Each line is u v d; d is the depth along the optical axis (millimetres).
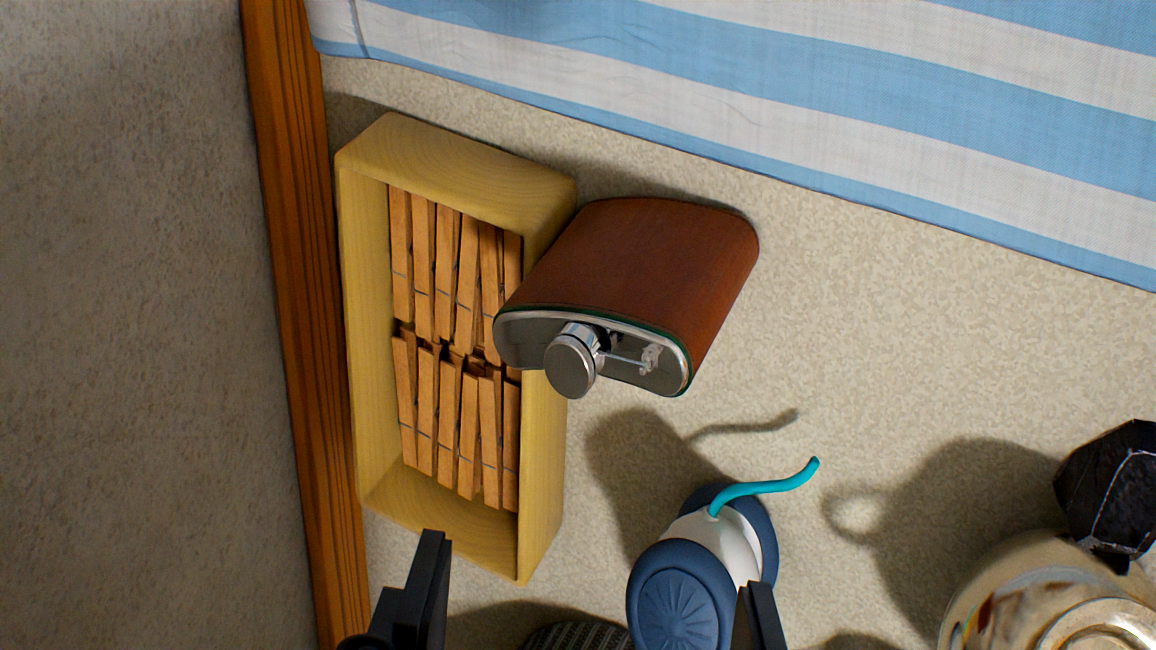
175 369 554
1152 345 441
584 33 502
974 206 450
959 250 463
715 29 472
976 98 432
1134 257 428
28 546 488
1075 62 410
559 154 540
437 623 233
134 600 560
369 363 611
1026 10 411
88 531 521
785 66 464
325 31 559
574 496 629
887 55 442
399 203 565
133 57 487
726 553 520
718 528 527
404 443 638
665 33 484
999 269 458
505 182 529
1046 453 481
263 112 560
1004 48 420
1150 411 452
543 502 599
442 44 533
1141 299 436
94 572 530
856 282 492
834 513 548
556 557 657
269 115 559
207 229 554
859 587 559
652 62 492
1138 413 455
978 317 471
